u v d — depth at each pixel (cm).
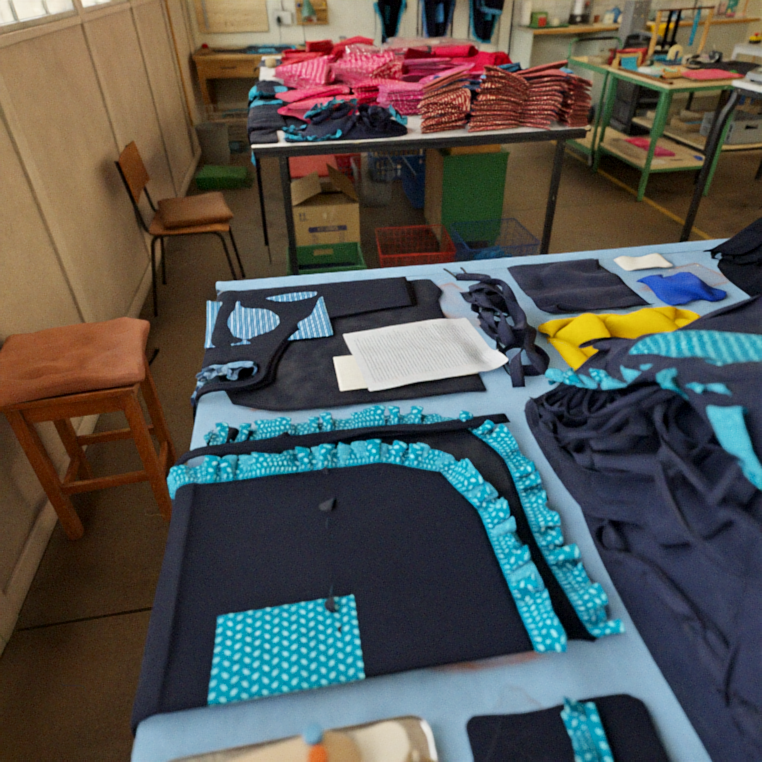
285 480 85.3
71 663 156.7
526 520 79.6
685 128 497.6
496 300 121.7
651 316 112.1
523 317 114.7
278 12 615.7
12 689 151.7
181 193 460.9
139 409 169.9
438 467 86.4
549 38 674.7
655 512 66.2
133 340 170.5
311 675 61.5
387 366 109.8
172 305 321.2
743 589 54.7
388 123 252.4
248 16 615.9
